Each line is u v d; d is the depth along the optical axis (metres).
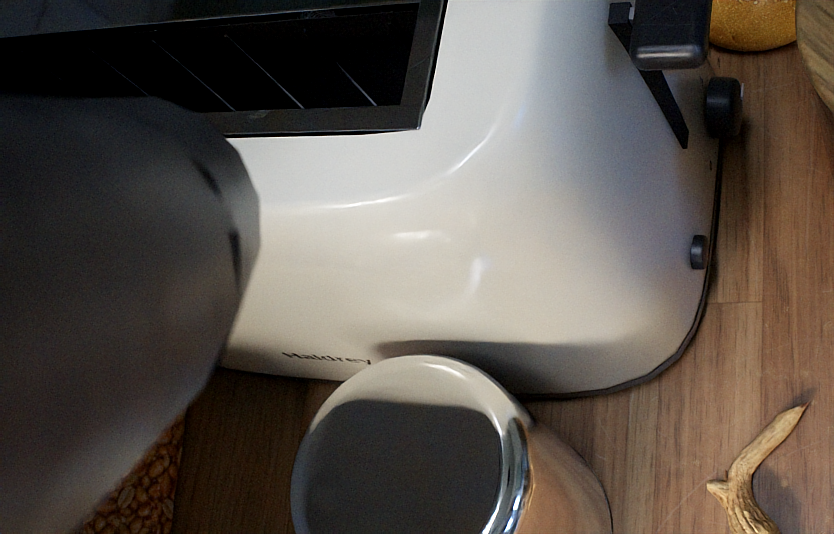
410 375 0.395
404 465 0.382
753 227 0.467
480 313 0.373
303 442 0.403
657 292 0.404
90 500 0.077
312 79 0.389
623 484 0.453
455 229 0.321
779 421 0.428
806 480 0.426
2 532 0.057
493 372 0.438
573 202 0.332
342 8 0.339
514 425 0.375
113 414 0.074
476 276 0.345
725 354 0.454
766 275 0.458
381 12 0.338
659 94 0.375
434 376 0.391
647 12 0.330
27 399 0.058
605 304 0.383
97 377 0.069
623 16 0.337
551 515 0.386
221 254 0.106
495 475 0.368
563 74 0.317
